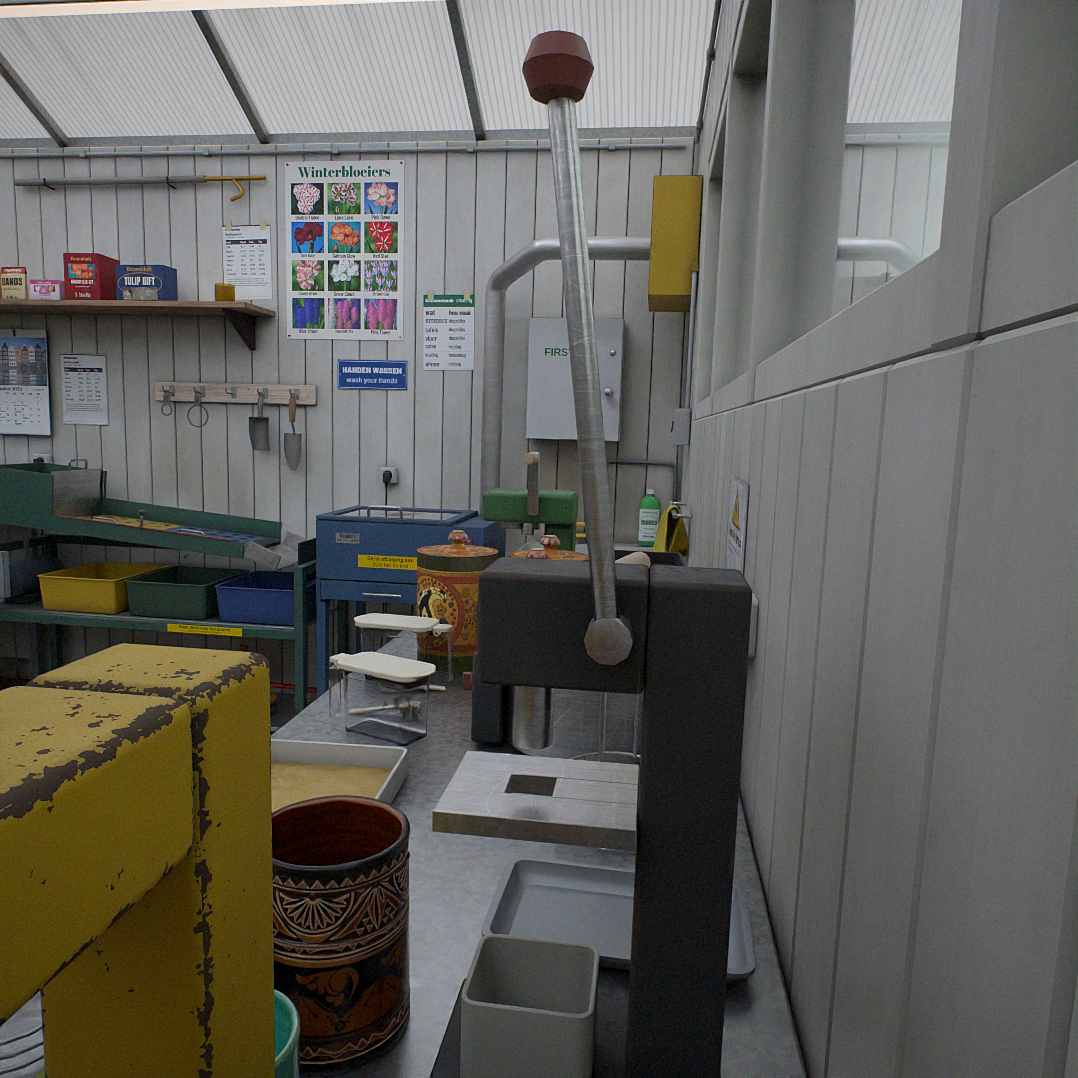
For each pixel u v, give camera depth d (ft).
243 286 11.232
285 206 11.009
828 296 3.397
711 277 8.048
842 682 1.659
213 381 11.476
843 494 1.729
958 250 1.132
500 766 1.727
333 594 9.807
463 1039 1.621
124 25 9.709
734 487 3.840
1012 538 0.914
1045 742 0.817
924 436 1.228
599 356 10.217
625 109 10.165
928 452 1.207
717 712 1.472
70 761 0.632
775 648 2.512
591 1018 1.586
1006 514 0.932
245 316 11.006
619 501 10.913
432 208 10.754
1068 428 0.802
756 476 3.160
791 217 3.377
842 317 1.884
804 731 2.012
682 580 1.475
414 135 10.758
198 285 11.334
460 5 9.052
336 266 11.019
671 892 1.528
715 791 1.492
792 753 2.154
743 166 5.665
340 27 9.475
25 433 11.860
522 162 10.523
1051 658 0.814
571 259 1.343
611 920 2.260
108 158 11.267
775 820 2.362
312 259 11.052
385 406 11.185
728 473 4.327
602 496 1.390
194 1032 0.842
